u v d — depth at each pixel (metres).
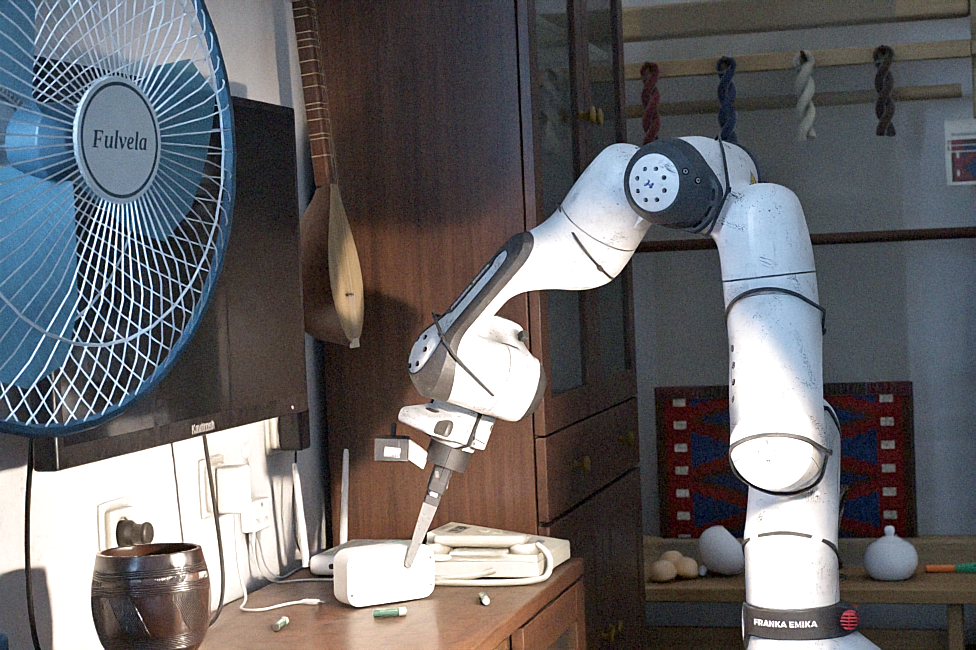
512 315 2.784
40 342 1.241
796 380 2.043
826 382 4.236
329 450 2.874
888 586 3.546
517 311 2.782
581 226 2.205
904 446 4.185
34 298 1.280
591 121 3.104
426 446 2.830
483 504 2.810
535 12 2.808
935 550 4.157
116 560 1.870
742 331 2.081
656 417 4.344
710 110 4.278
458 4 2.786
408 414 2.388
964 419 4.326
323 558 2.631
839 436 2.149
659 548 4.329
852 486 4.221
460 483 2.818
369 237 2.841
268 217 2.429
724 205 2.090
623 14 4.301
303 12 2.690
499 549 2.577
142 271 2.054
